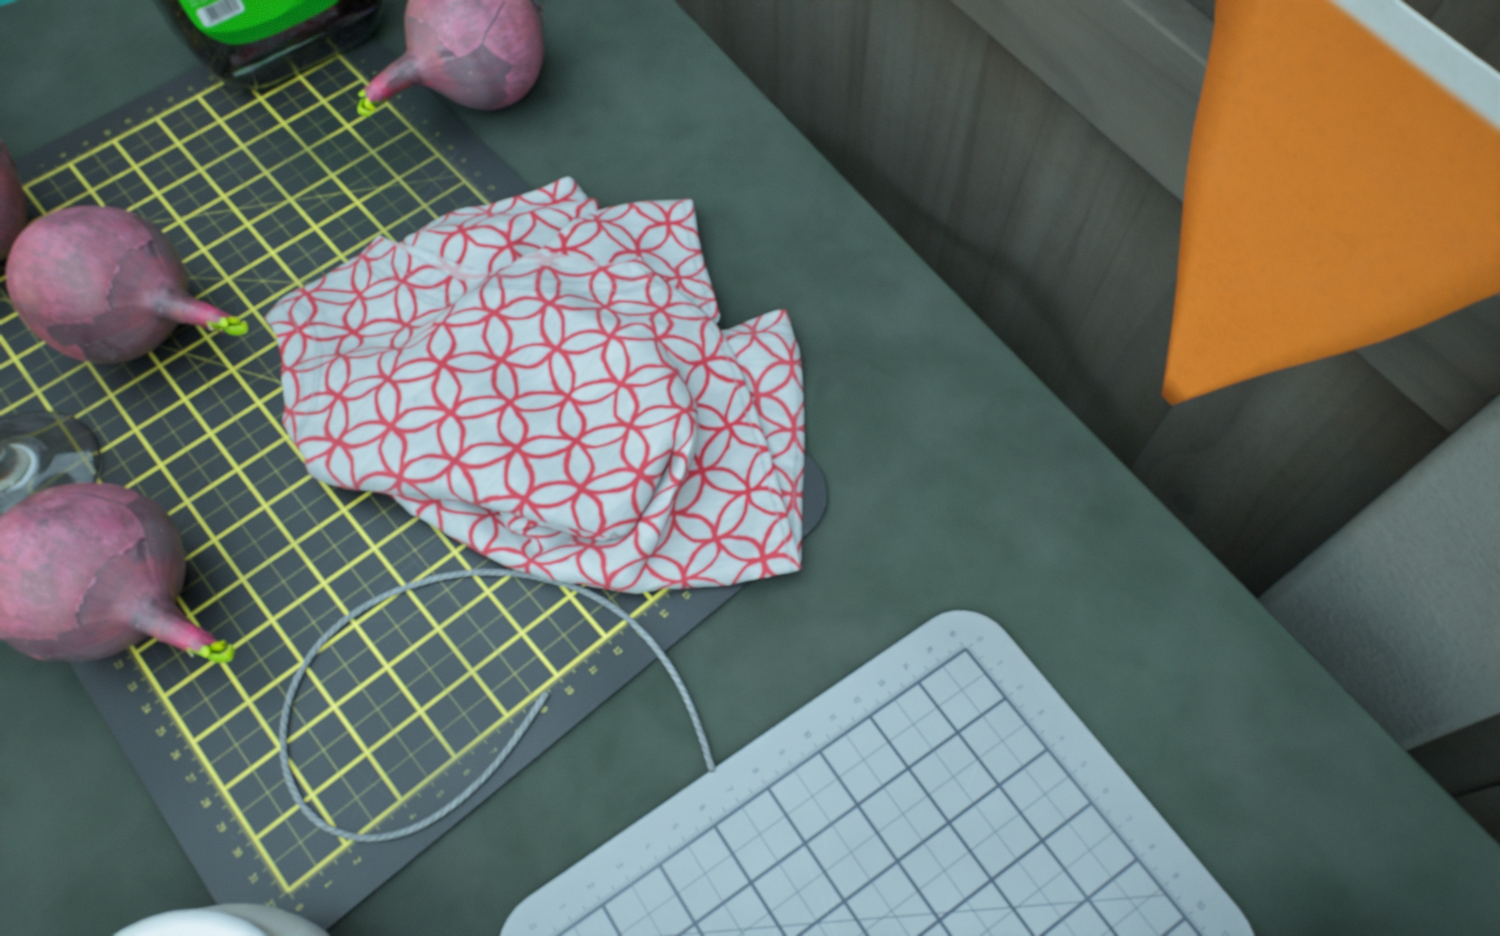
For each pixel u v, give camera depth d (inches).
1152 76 18.81
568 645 17.92
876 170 30.51
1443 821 16.58
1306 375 20.76
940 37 24.84
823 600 18.33
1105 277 24.32
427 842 16.50
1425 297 12.61
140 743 17.25
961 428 19.88
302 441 18.73
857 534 18.90
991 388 20.27
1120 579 18.46
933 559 18.67
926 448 19.69
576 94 23.92
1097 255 24.13
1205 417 23.98
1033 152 24.16
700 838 16.46
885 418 20.00
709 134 23.34
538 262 20.25
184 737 17.29
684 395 18.65
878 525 18.98
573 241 20.61
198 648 16.36
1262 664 17.75
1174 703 17.46
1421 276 12.51
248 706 17.51
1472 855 16.36
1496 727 21.55
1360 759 17.02
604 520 17.80
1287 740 17.17
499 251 21.02
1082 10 19.38
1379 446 20.21
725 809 16.65
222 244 21.94
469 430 18.34
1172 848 16.33
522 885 16.28
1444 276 12.26
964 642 17.86
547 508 17.79
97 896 16.29
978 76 24.45
